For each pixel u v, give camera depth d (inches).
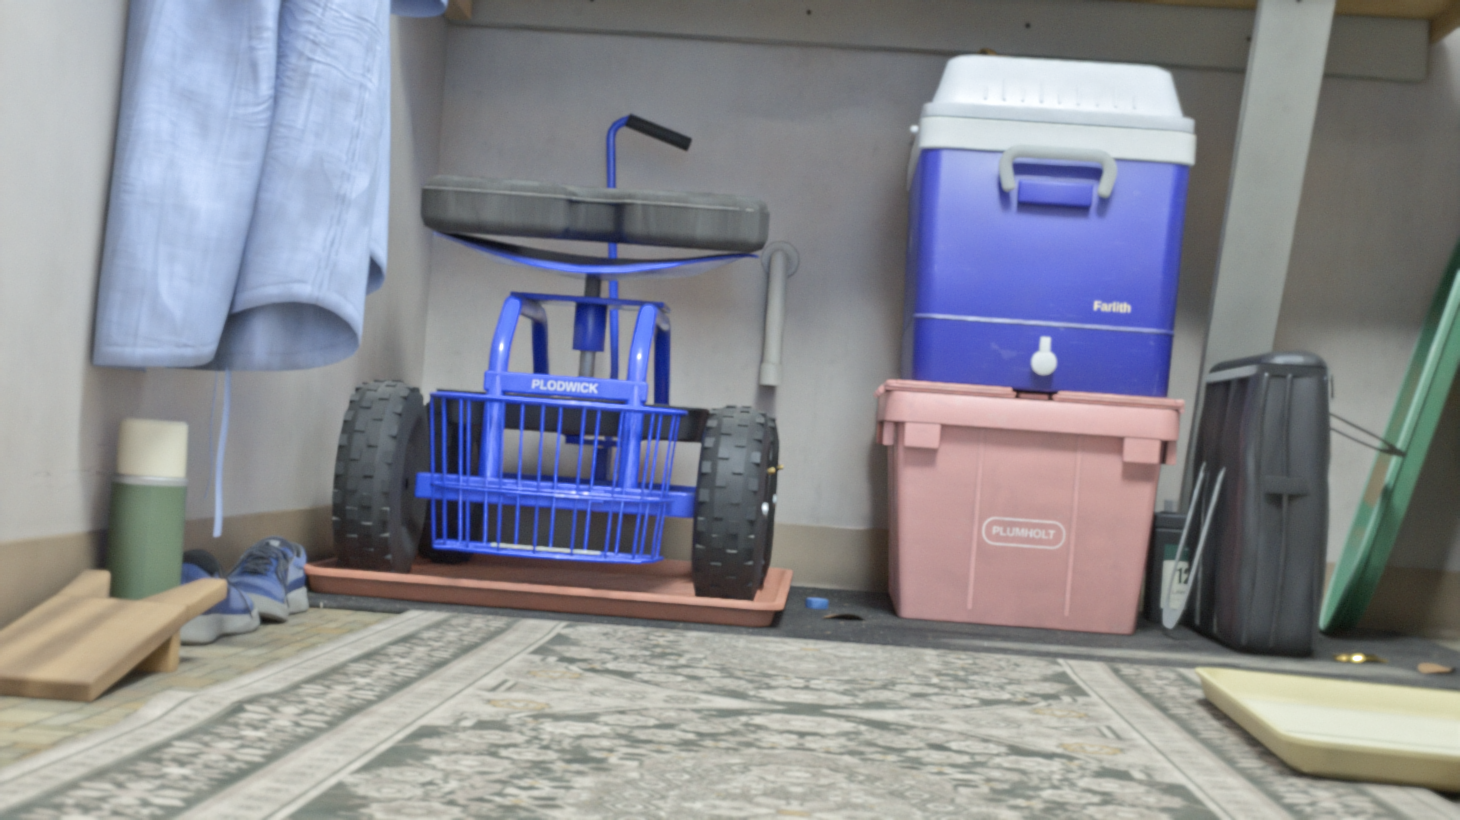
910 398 109.53
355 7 74.20
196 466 85.80
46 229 67.92
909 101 130.33
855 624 105.08
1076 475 109.80
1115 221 109.22
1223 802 55.84
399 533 100.80
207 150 73.24
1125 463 109.71
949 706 73.07
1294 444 103.20
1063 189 108.80
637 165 131.08
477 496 102.88
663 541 130.48
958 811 51.46
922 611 110.77
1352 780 60.72
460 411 102.74
